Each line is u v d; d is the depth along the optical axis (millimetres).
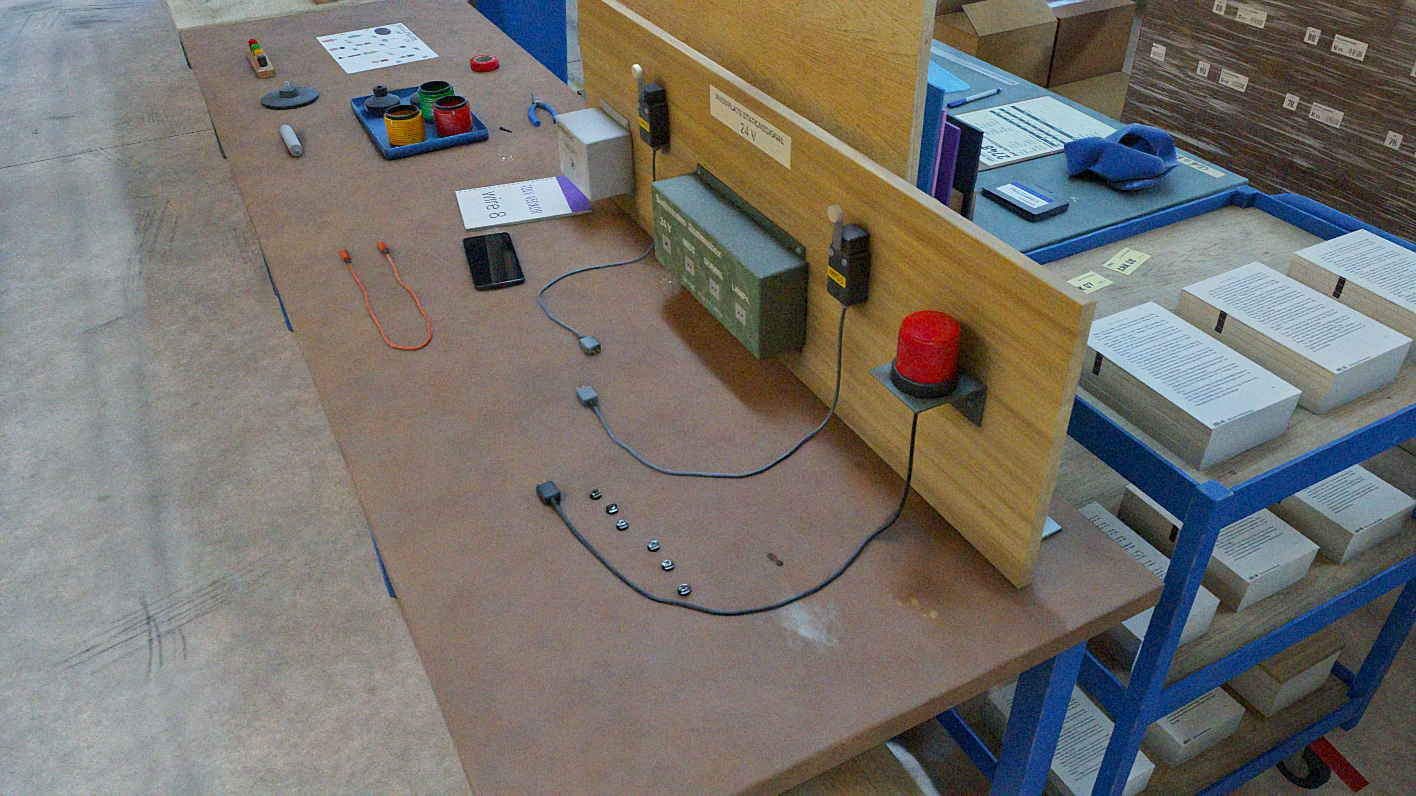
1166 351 1238
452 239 1704
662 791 895
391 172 1917
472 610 1063
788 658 1008
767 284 1246
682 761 919
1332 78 2720
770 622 1044
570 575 1100
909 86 1313
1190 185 1728
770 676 991
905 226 1062
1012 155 1827
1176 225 1617
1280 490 1145
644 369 1400
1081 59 4156
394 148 1951
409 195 1838
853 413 1272
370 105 2109
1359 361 1215
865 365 1214
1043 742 1243
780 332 1297
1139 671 1265
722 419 1310
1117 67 4275
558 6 4277
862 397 1242
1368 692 1715
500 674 998
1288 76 2826
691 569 1104
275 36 2565
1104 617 1051
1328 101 2739
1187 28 3062
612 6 1568
